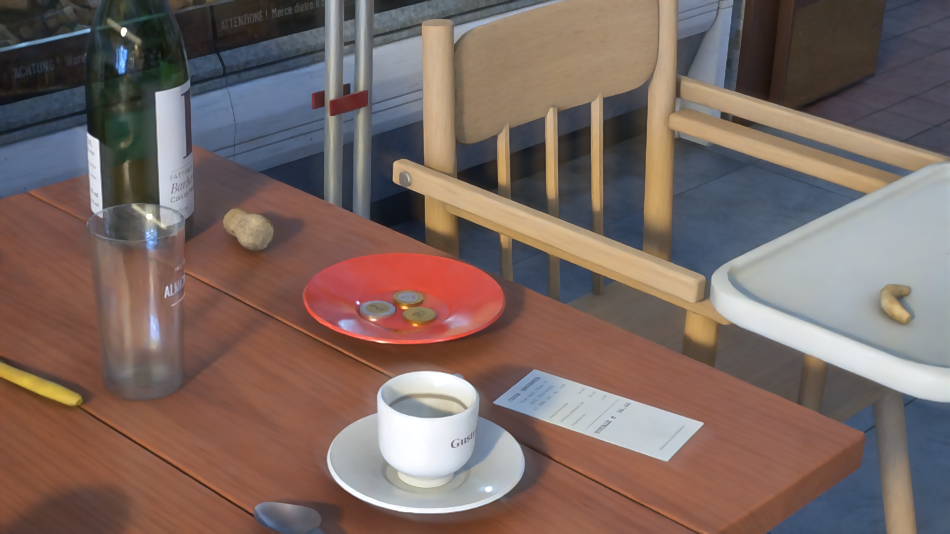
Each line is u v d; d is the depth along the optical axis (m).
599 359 1.186
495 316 1.198
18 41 2.524
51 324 1.198
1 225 1.353
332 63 1.933
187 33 2.634
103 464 1.030
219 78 2.664
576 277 3.107
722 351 1.619
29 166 2.423
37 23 2.589
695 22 3.591
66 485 1.007
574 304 1.699
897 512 1.668
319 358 1.169
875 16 4.142
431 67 1.444
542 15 1.556
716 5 3.626
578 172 3.596
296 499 1.004
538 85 1.574
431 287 1.261
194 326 1.205
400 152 3.087
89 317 1.211
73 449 1.045
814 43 3.939
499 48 1.514
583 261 1.379
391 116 2.967
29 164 2.422
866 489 2.474
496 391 1.137
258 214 1.321
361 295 1.244
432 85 1.450
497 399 1.125
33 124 2.438
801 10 3.841
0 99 2.411
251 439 1.065
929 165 1.518
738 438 1.093
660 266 1.298
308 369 1.154
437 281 1.265
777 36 3.860
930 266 1.342
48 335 1.183
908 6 4.945
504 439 1.045
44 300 1.233
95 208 1.315
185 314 1.222
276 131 2.764
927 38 4.644
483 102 1.511
